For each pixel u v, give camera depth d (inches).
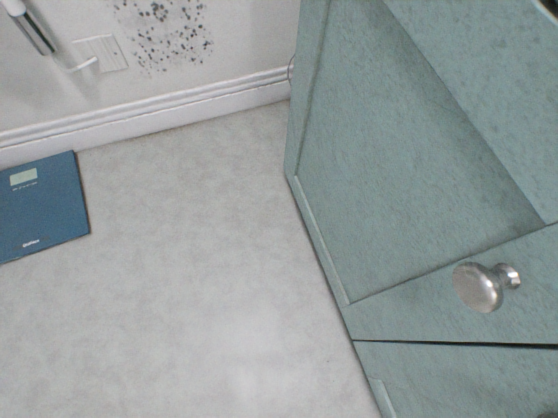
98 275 29.77
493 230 8.24
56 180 32.66
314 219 25.17
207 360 26.97
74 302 28.77
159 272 29.94
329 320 28.36
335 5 12.61
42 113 30.13
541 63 5.73
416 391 15.26
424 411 15.66
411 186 11.20
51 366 26.68
